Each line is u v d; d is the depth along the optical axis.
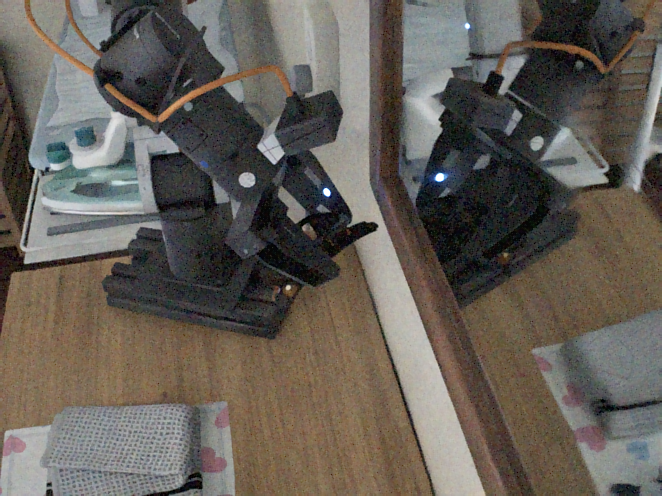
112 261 0.960
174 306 0.872
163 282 0.860
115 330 0.869
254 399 0.789
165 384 0.807
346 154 0.945
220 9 1.603
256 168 0.580
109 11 1.635
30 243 1.058
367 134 0.789
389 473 0.716
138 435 0.728
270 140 0.571
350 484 0.708
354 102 0.836
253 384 0.805
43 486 0.707
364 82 0.763
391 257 0.758
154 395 0.796
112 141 1.028
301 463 0.728
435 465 0.686
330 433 0.754
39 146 1.220
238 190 0.589
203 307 0.830
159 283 0.859
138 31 0.524
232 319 0.855
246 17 2.413
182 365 0.827
